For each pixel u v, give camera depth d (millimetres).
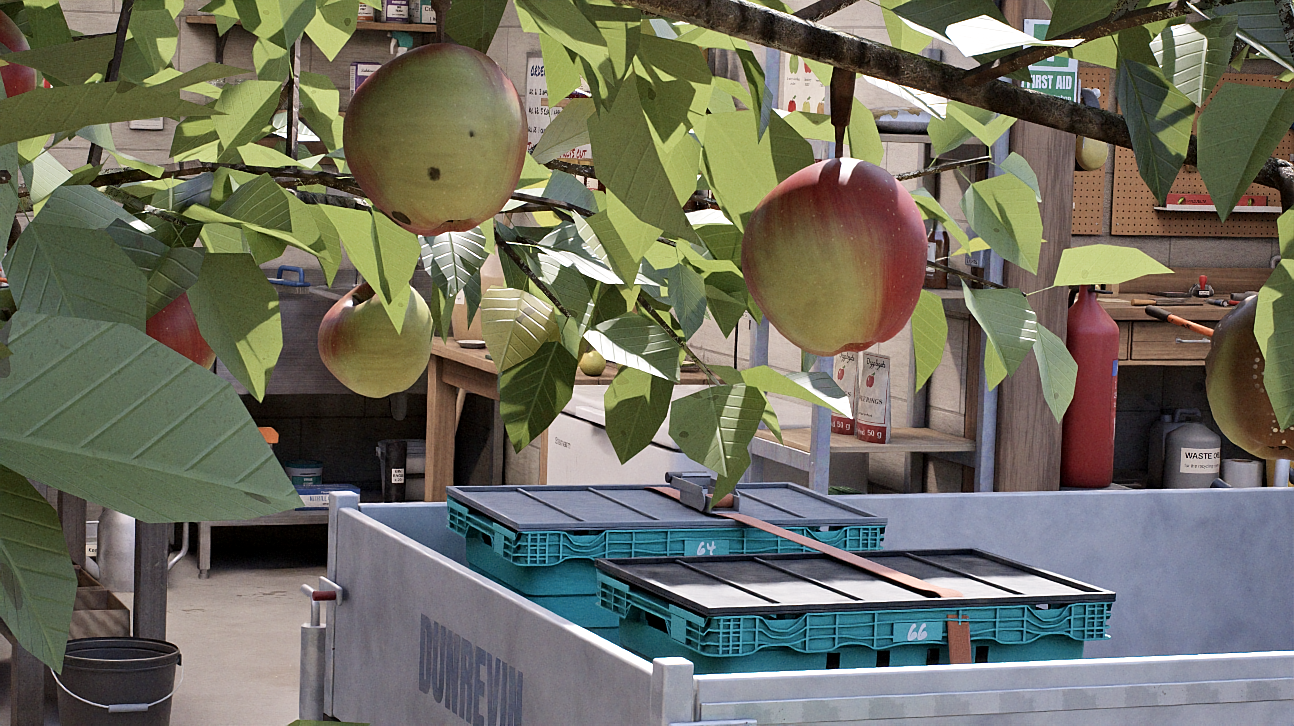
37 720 7650
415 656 4705
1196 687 4025
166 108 593
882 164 7708
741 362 8534
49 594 529
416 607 4700
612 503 4949
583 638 4025
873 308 1115
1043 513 5601
